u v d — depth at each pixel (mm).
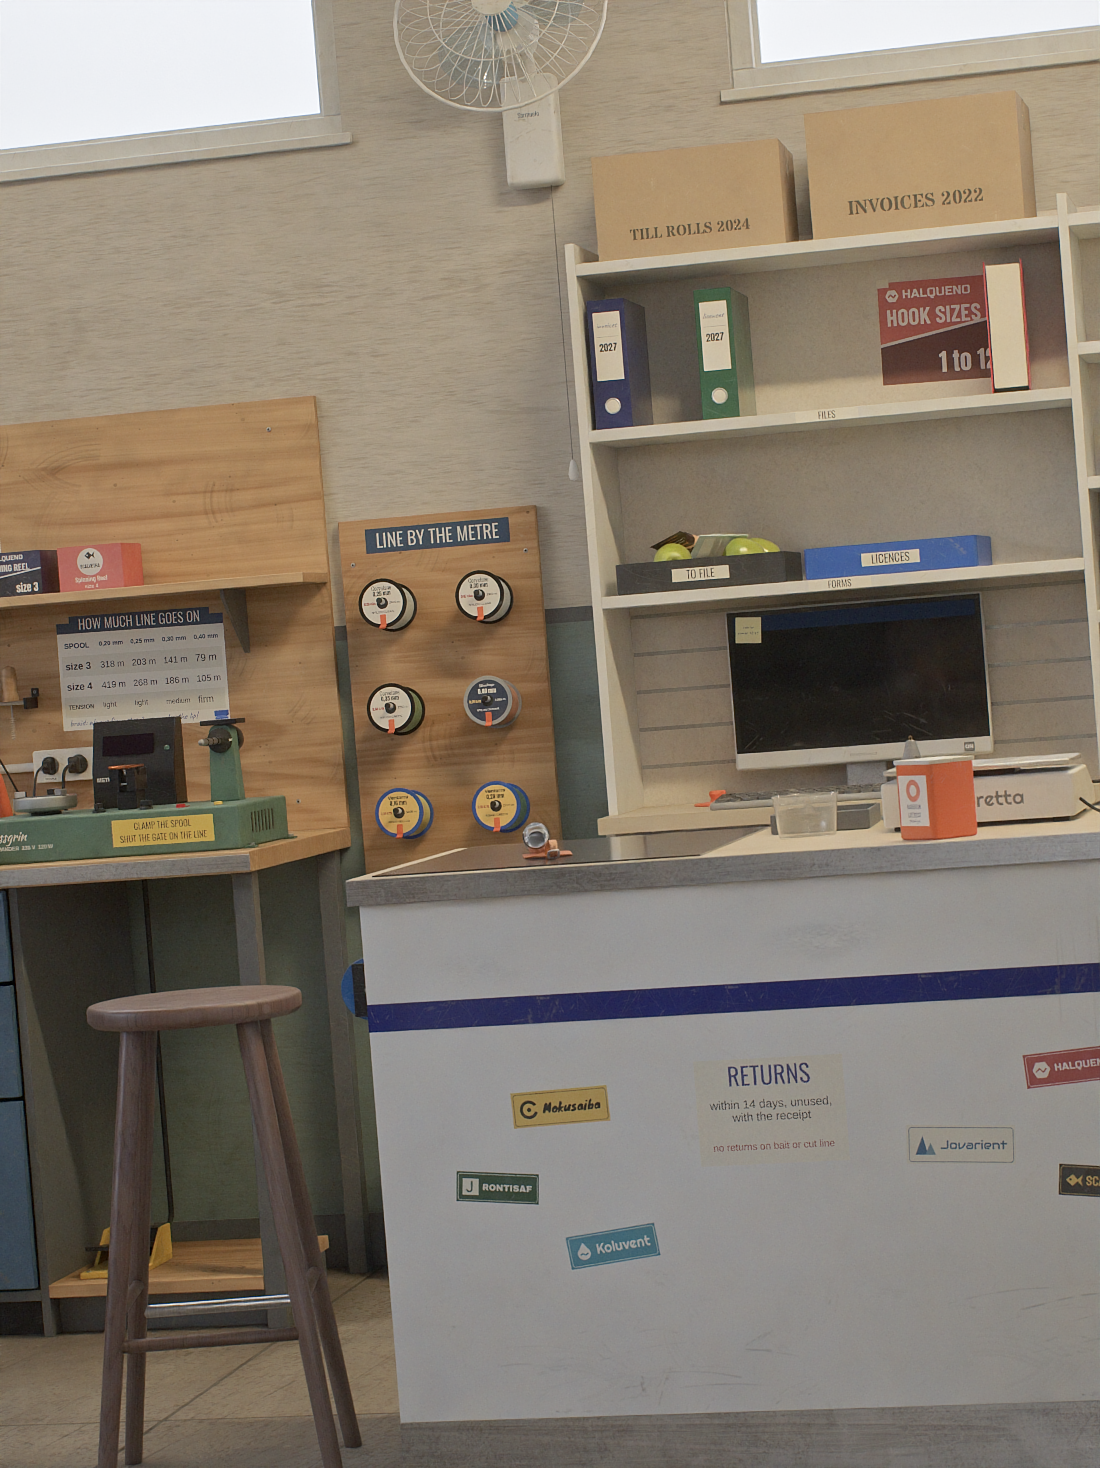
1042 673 7028
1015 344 6788
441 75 7258
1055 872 4929
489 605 7156
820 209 6828
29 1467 5710
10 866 6793
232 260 7366
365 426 7319
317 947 7384
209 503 7375
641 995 5055
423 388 7291
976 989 4955
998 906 4947
